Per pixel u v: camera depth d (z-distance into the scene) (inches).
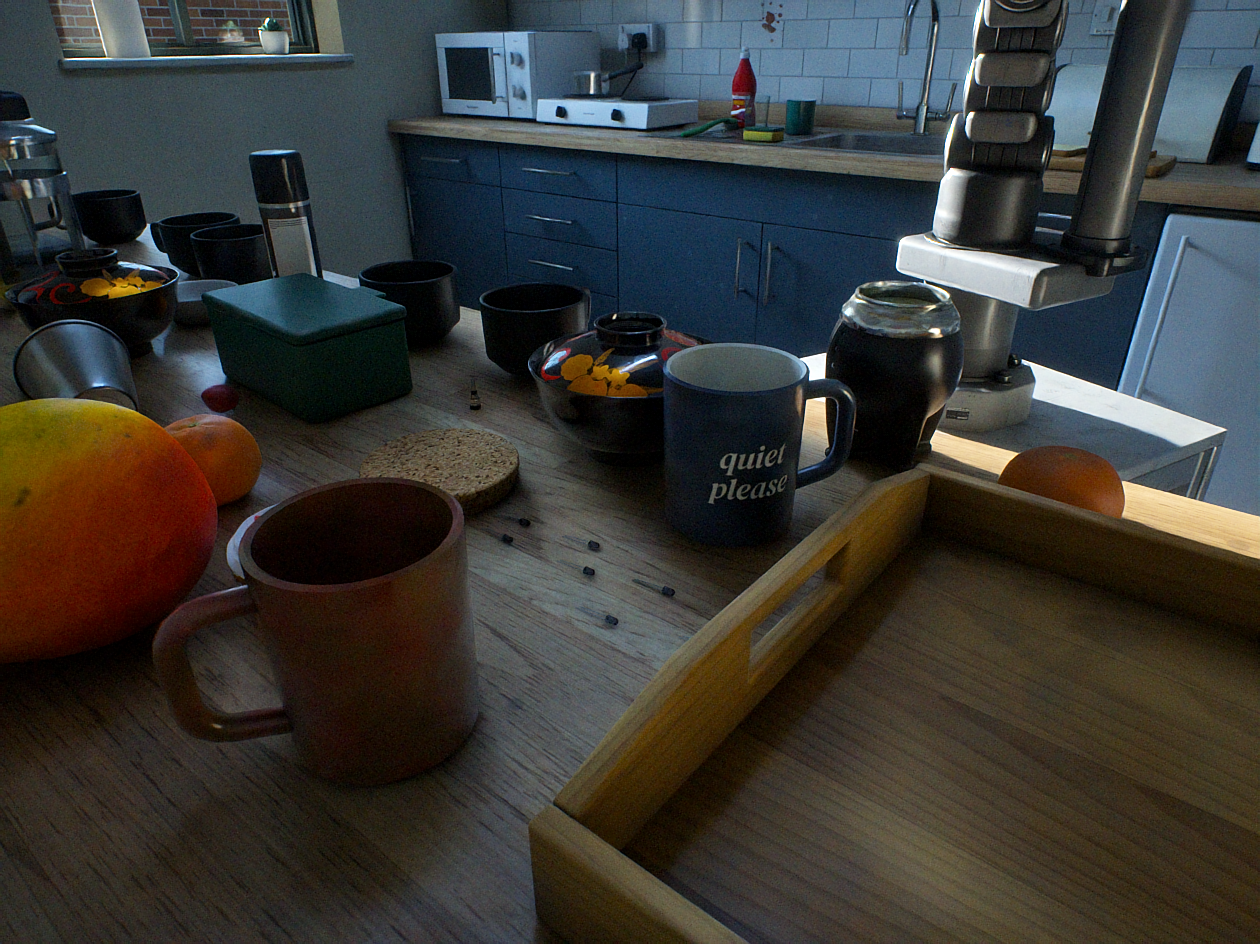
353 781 12.37
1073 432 34.61
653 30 110.41
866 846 11.16
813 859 10.99
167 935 10.49
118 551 13.65
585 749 13.19
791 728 13.08
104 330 24.67
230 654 15.30
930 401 20.11
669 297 97.10
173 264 39.22
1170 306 64.60
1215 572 14.91
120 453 14.06
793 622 14.23
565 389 19.84
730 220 88.19
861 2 93.89
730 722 12.87
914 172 72.93
